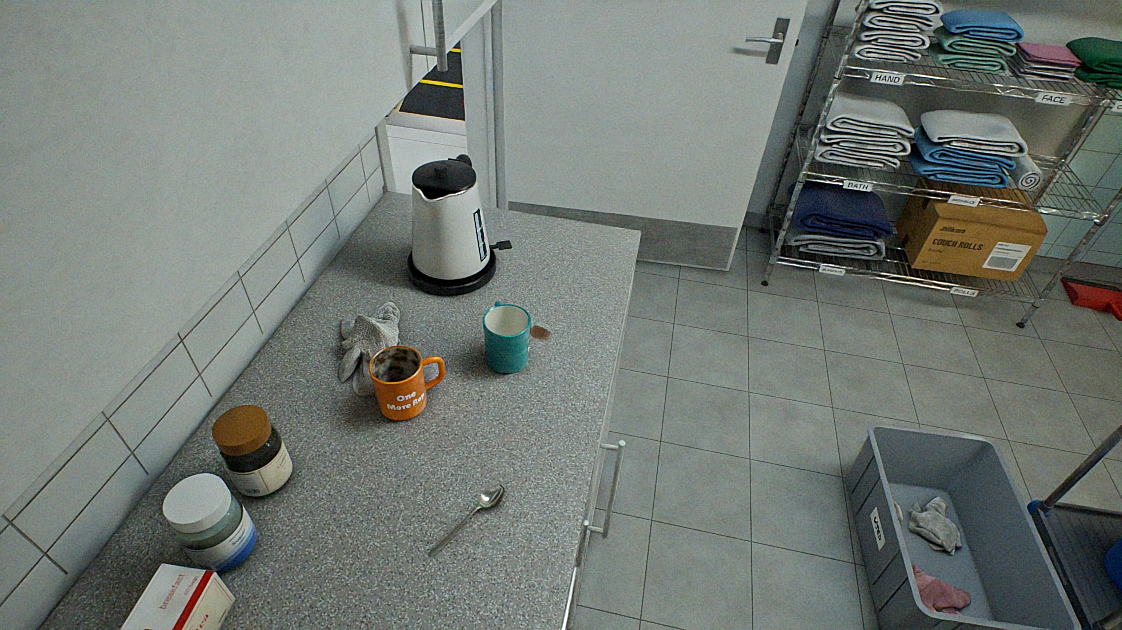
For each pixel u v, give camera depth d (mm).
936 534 1860
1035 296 2790
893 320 2625
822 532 1895
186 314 454
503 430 1001
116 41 360
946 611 1716
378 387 953
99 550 845
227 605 774
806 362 2419
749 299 2679
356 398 1034
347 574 820
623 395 2252
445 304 1213
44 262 340
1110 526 1797
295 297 1212
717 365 2384
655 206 2627
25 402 344
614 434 2124
